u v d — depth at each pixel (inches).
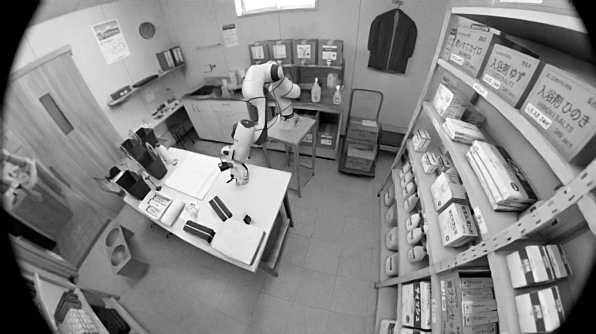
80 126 40.30
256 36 70.25
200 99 77.04
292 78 82.15
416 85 67.74
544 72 7.73
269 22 64.41
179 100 89.23
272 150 94.94
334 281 48.09
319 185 77.23
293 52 63.14
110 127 54.86
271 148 91.24
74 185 39.21
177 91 93.89
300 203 70.67
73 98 34.98
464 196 25.44
